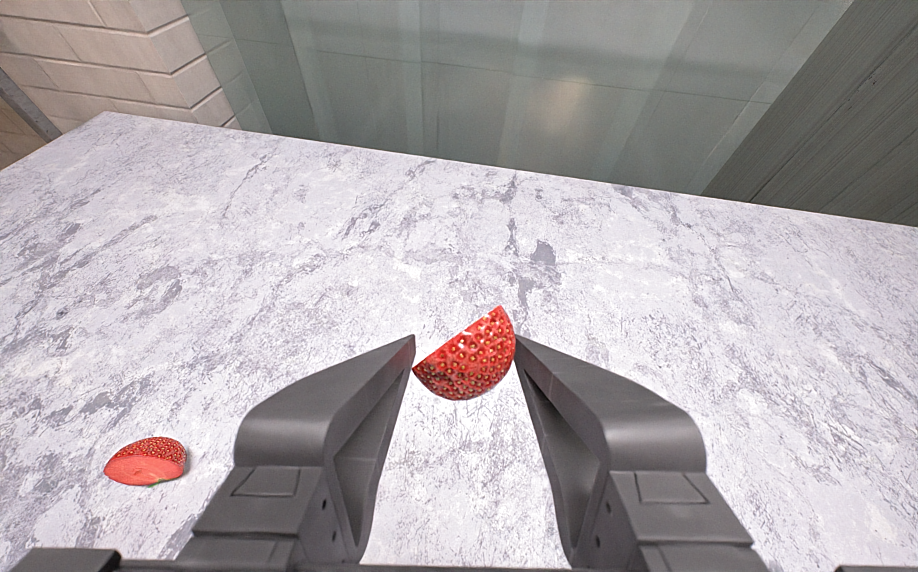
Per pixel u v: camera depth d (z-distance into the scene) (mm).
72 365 315
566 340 355
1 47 755
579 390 82
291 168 516
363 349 338
